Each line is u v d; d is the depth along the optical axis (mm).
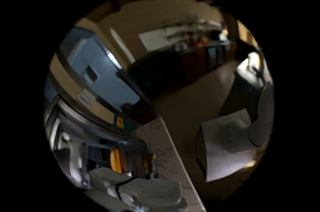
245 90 297
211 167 185
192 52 1043
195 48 1017
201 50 1029
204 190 306
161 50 1333
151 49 1256
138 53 1236
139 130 387
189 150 900
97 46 469
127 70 1179
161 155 257
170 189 57
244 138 96
